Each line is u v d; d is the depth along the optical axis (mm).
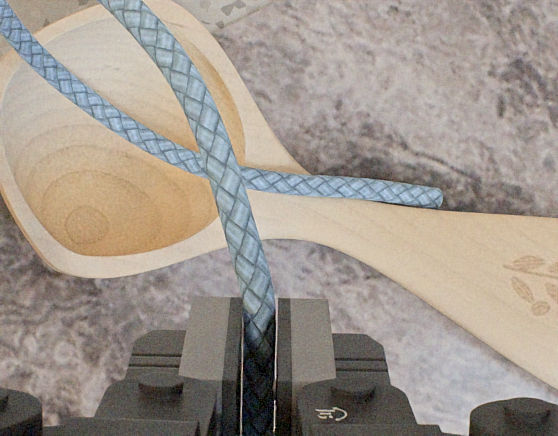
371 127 339
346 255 336
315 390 174
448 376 333
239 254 207
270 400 210
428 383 333
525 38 340
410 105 339
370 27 341
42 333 335
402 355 334
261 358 208
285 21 341
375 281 335
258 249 208
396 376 333
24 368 334
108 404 169
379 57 340
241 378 216
